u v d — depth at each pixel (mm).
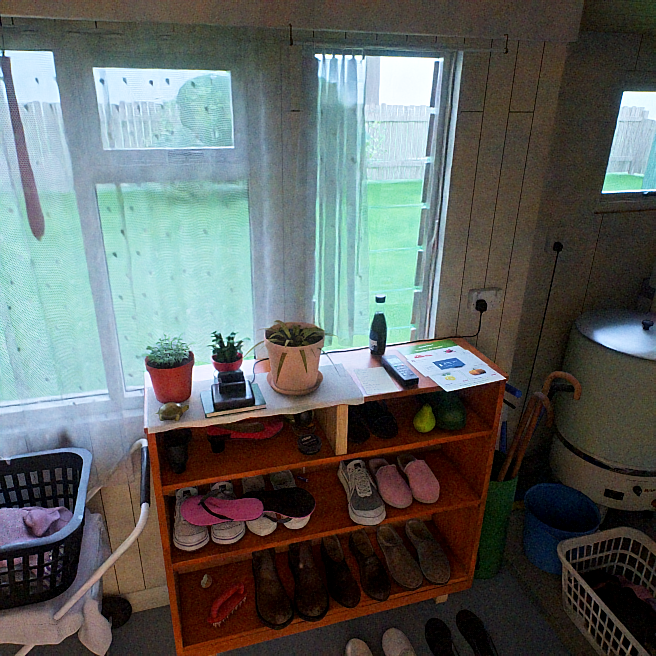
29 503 1719
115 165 1454
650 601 1885
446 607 2037
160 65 1415
